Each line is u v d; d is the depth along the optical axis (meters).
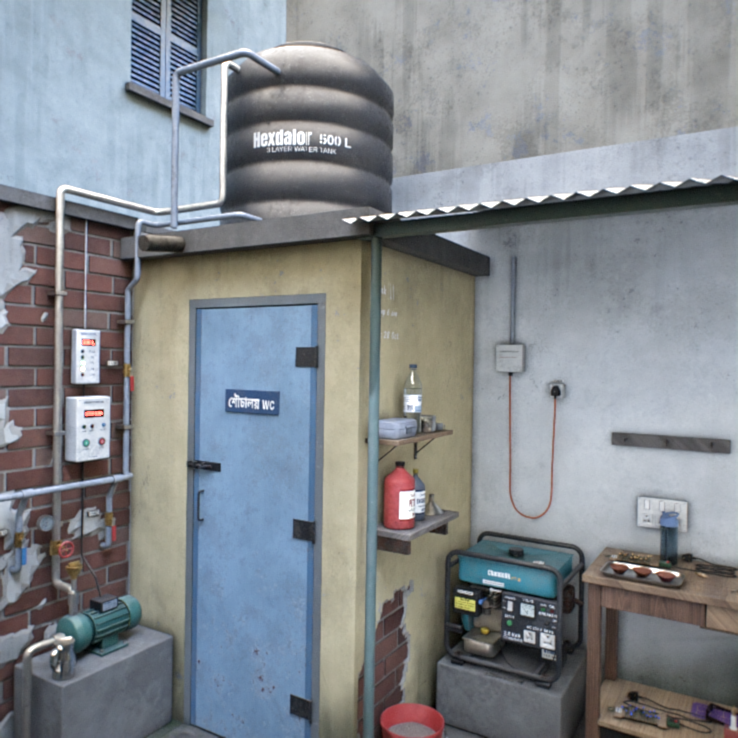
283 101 2.959
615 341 3.142
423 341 2.982
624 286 3.121
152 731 2.907
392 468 2.751
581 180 3.225
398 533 2.509
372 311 2.429
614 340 3.145
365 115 3.069
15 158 5.299
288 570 2.688
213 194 7.222
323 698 2.592
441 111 3.856
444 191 3.606
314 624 2.615
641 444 3.059
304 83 2.964
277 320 2.718
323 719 2.592
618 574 2.682
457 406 3.336
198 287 2.948
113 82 6.083
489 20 3.702
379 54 4.074
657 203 1.920
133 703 2.814
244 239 2.701
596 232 3.188
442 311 3.155
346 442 2.536
